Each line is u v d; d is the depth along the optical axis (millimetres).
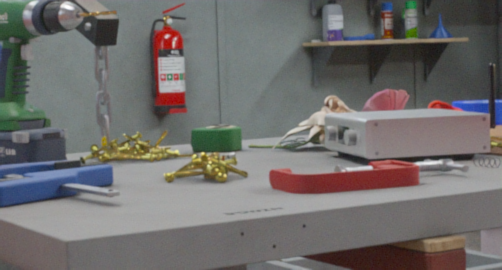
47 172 1302
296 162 1577
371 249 1221
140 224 1031
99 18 2470
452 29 6155
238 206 1132
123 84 5151
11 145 1627
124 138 5166
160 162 1649
